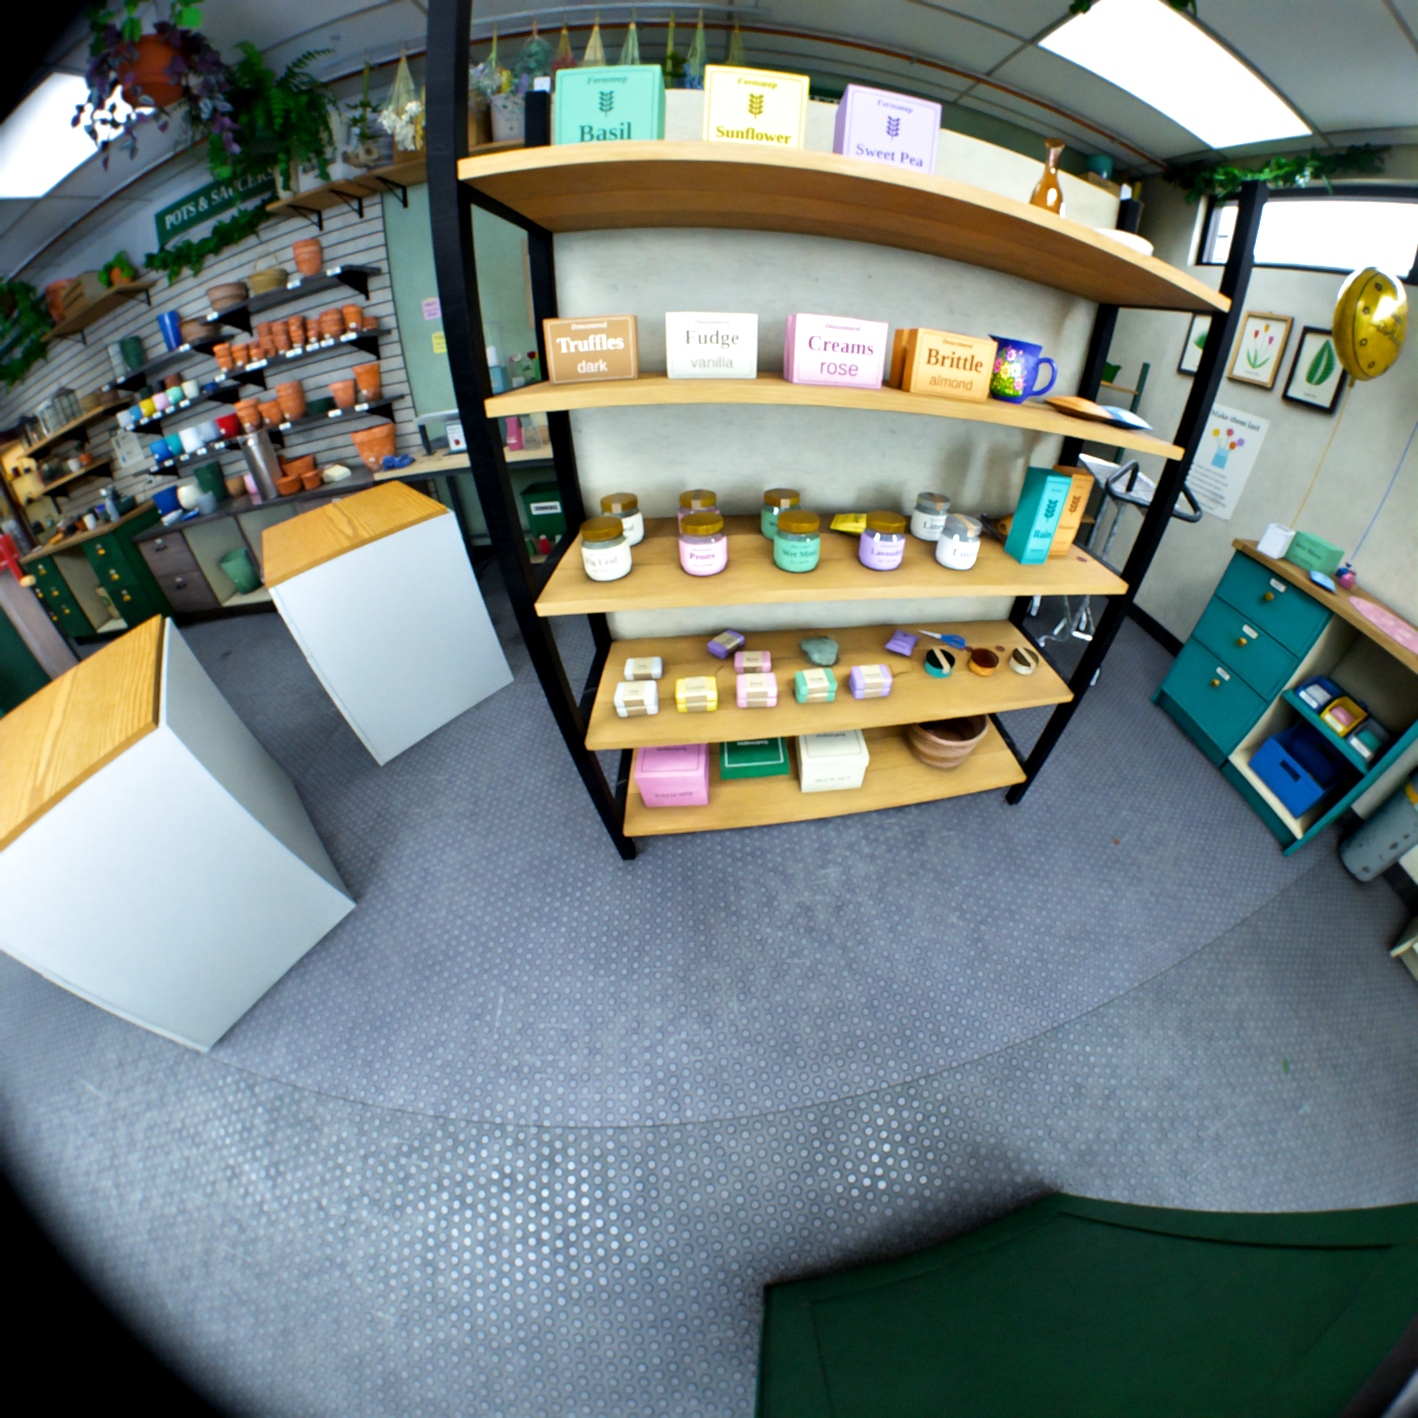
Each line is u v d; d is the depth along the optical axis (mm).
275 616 1861
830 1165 620
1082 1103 693
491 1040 713
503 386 1838
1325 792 1109
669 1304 367
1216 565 1934
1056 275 697
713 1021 850
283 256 1147
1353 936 884
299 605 890
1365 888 1015
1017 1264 342
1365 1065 557
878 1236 504
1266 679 1301
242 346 1191
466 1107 582
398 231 1355
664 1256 442
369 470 1826
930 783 1283
